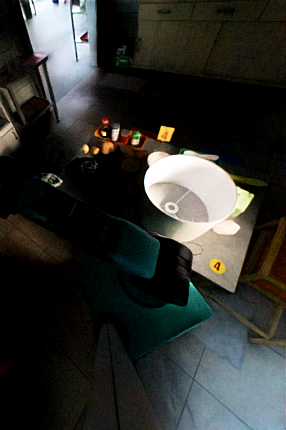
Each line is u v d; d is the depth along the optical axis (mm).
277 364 977
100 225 365
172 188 878
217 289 1195
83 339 1186
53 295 1358
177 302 341
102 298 534
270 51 1770
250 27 1740
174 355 1068
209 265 681
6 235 1702
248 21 1708
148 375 1045
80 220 360
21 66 1802
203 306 481
